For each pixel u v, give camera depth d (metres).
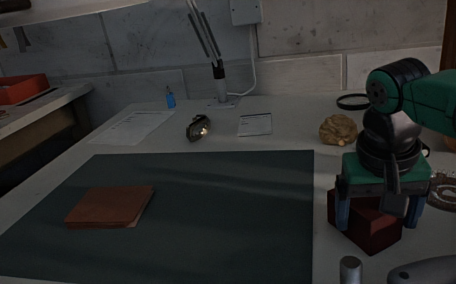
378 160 0.318
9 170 1.433
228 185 0.575
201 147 0.733
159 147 0.766
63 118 1.057
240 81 0.986
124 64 1.062
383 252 0.401
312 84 0.935
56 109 1.031
